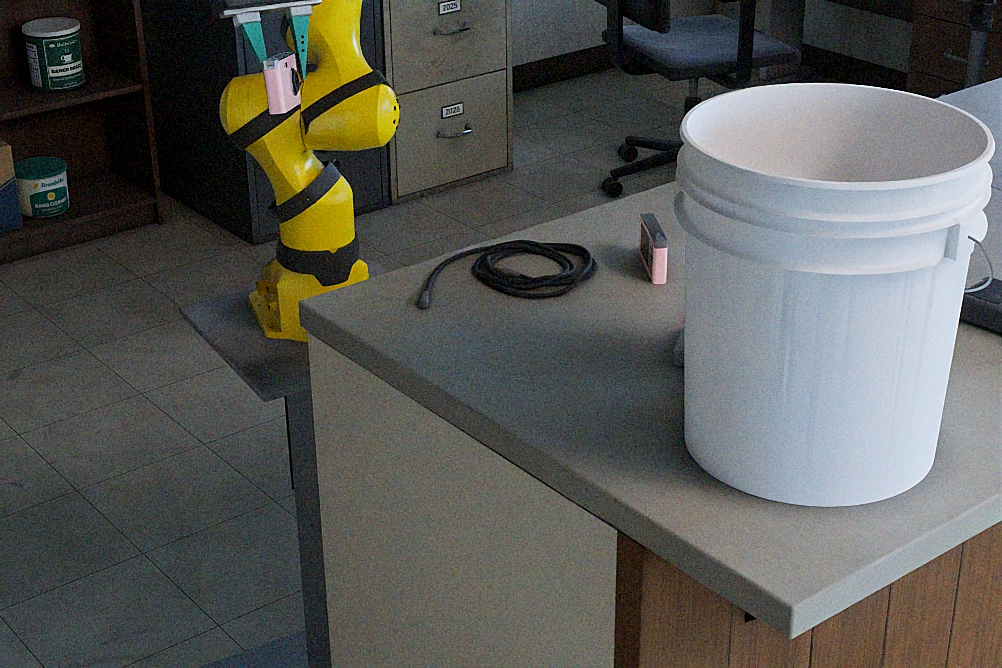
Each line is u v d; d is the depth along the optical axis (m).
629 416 1.786
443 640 2.019
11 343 4.022
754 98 1.698
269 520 3.282
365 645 2.204
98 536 3.236
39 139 4.686
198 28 4.442
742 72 4.550
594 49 5.968
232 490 3.388
